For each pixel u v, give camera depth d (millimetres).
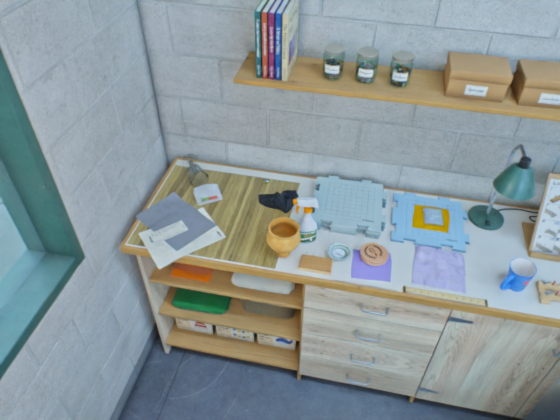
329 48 1680
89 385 1956
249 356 2428
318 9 1746
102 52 1685
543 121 1859
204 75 2026
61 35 1453
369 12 1717
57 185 1550
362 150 2119
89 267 1822
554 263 1896
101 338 1996
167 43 1962
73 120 1576
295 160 2232
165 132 2280
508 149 1971
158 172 2310
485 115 1891
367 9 1711
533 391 2073
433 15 1682
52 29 1410
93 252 1828
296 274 1831
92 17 1599
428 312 1851
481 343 1914
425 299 1758
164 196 2147
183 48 1961
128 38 1850
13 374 1472
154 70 2059
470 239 1984
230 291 2101
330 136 2103
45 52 1395
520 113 1603
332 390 2417
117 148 1889
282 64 1686
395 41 1768
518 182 1692
